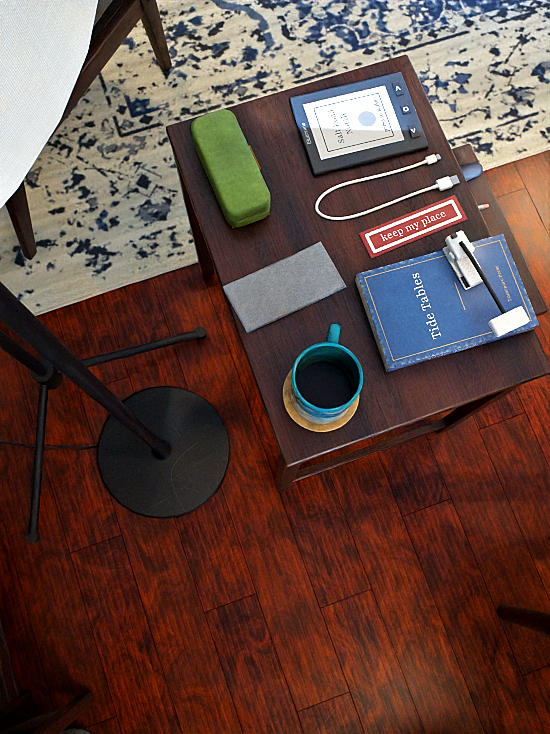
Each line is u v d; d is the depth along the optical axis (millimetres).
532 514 1451
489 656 1385
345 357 873
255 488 1457
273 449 1476
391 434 1487
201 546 1428
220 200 971
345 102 1037
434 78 1683
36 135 216
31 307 1536
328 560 1425
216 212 1004
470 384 950
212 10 1721
